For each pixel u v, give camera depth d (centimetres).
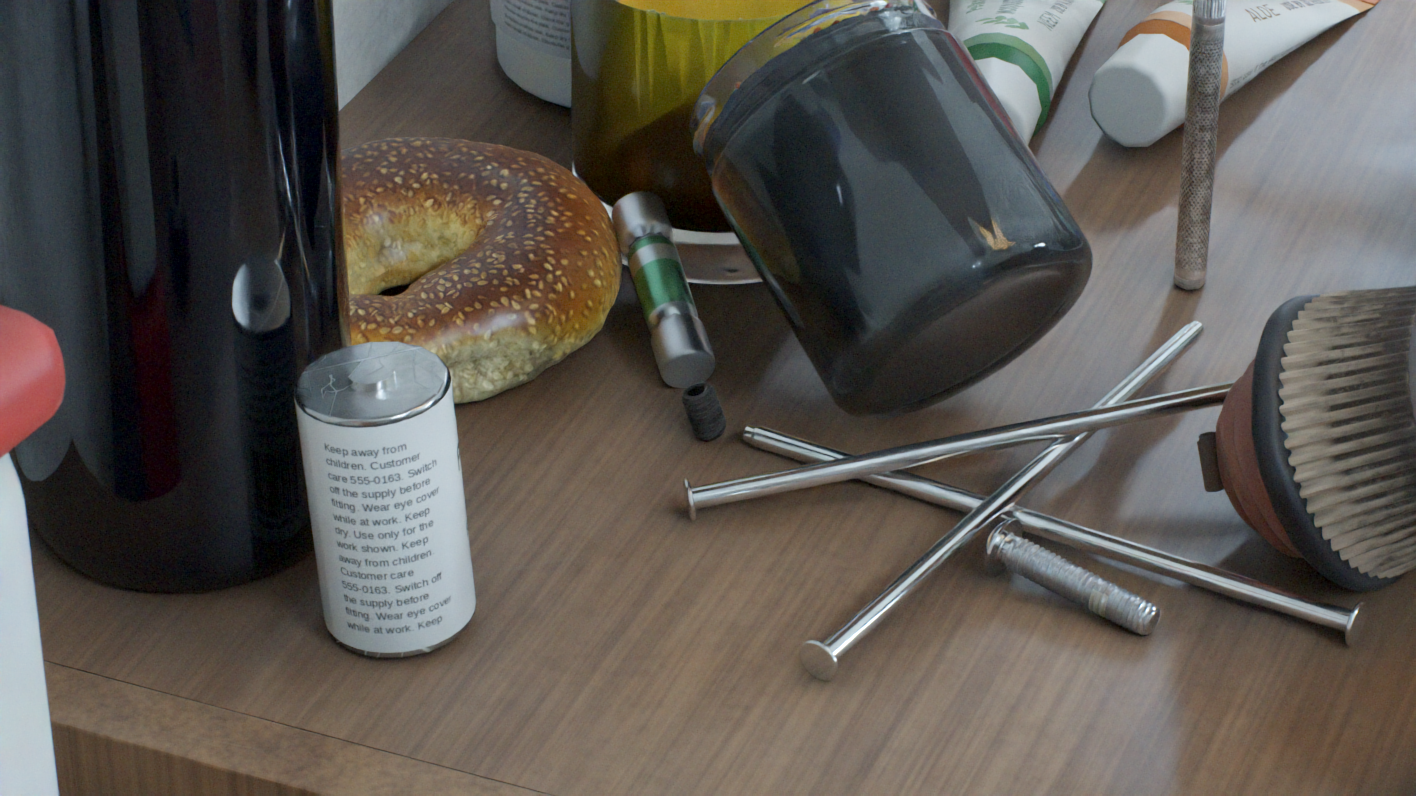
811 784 77.8
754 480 85.6
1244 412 82.2
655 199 92.8
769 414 89.5
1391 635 82.1
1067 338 92.3
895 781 77.9
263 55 77.1
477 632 82.2
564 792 77.6
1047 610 82.9
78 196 77.7
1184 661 81.3
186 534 81.9
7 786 63.9
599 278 91.0
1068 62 102.7
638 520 85.8
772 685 80.6
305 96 78.6
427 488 79.4
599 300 90.9
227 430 80.8
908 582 82.3
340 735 79.2
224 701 80.1
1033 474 85.4
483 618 82.6
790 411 89.6
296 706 80.0
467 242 92.3
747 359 91.5
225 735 79.1
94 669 81.1
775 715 79.8
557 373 91.0
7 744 63.6
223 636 82.1
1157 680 80.8
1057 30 102.0
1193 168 92.4
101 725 79.4
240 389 80.5
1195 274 93.9
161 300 78.8
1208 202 93.0
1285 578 83.9
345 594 80.6
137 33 75.6
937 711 79.9
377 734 79.2
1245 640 82.0
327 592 81.1
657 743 79.0
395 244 92.8
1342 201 98.0
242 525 82.2
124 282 78.6
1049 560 82.9
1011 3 103.3
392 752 78.7
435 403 78.8
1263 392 81.0
